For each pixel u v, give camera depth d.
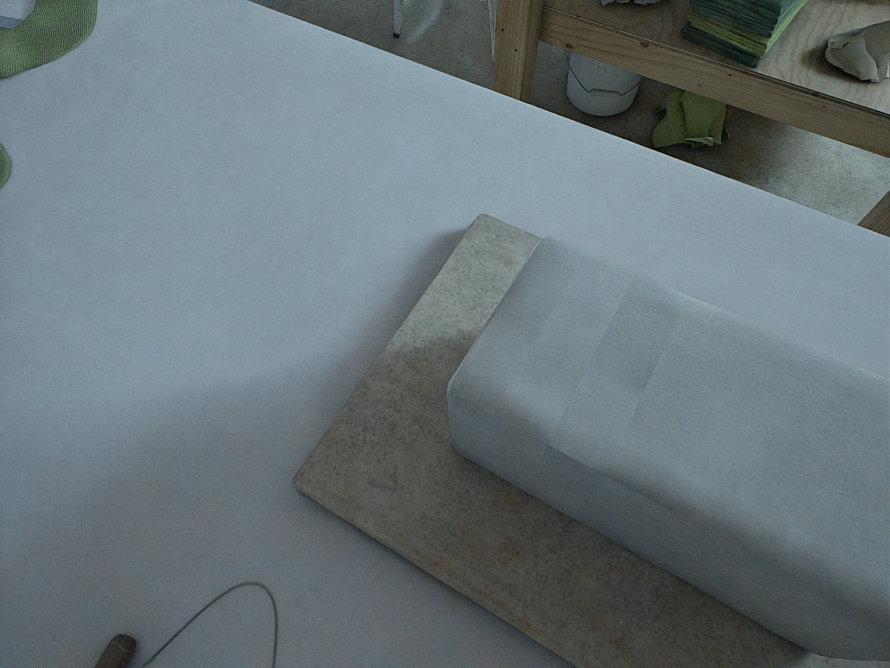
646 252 0.475
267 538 0.376
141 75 0.597
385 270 0.473
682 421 0.281
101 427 0.416
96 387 0.431
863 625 0.246
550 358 0.299
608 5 1.463
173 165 0.535
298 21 0.632
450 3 2.059
